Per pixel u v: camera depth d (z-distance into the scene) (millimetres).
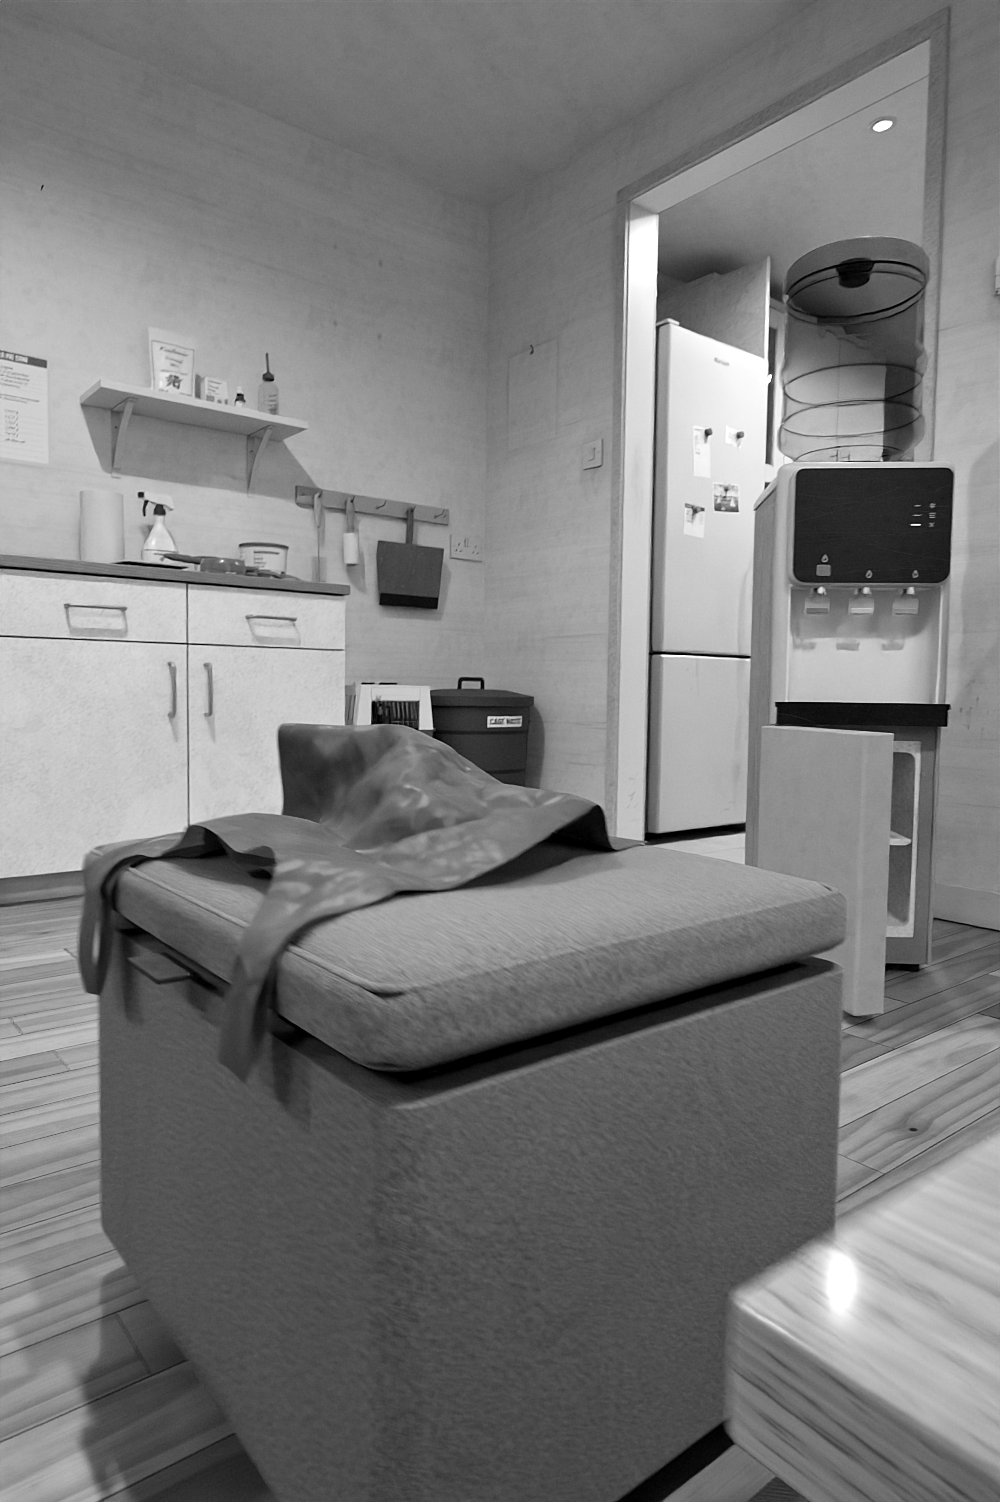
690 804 3333
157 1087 707
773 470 4013
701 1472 636
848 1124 1155
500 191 3359
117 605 2311
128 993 757
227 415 2726
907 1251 180
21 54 2500
